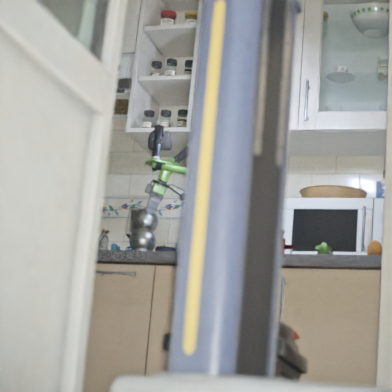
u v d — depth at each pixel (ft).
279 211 5.086
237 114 4.962
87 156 5.550
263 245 4.943
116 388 4.146
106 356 11.684
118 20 5.808
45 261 5.046
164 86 13.889
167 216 14.132
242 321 4.727
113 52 5.735
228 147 4.909
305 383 3.866
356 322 11.076
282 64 5.289
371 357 10.908
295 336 8.346
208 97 5.067
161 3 14.741
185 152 12.772
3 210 4.654
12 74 4.756
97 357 11.707
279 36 5.301
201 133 5.024
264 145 5.059
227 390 3.802
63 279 5.233
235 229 4.796
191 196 4.941
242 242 4.809
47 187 5.087
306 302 11.294
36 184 4.974
